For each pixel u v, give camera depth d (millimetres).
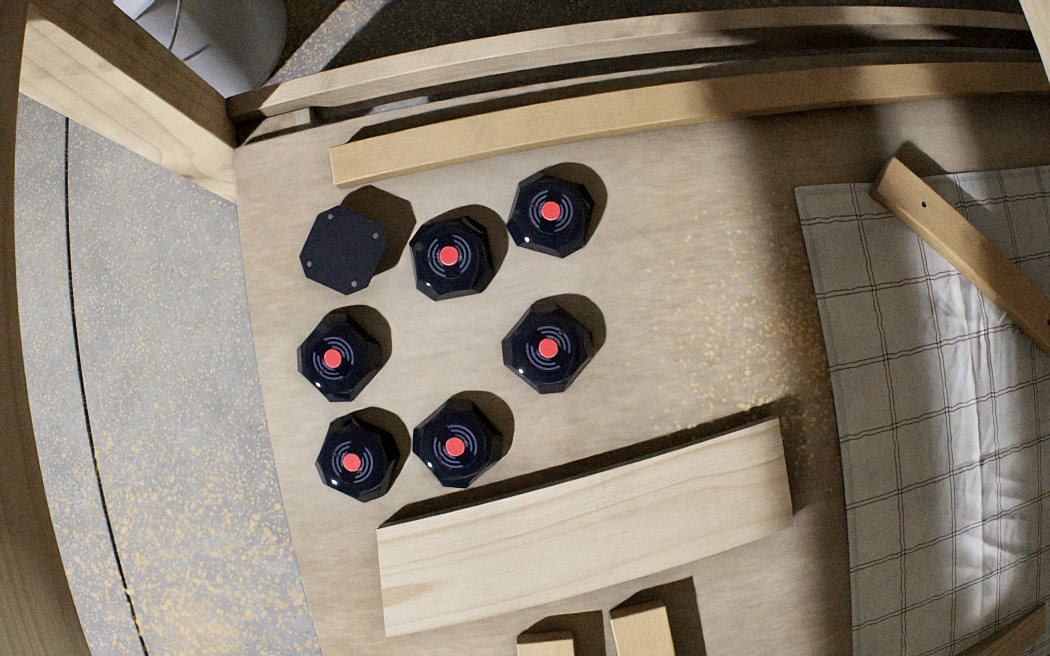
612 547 513
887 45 590
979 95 533
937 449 529
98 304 721
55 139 729
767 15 535
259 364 538
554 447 534
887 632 525
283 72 729
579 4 730
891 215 537
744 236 539
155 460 715
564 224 523
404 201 541
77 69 333
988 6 729
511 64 557
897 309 534
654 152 542
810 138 542
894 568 527
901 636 525
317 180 542
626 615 510
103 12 329
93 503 713
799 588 529
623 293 538
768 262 538
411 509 533
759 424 516
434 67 536
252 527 712
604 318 537
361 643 529
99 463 715
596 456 534
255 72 690
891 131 542
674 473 515
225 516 711
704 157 541
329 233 523
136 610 708
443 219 541
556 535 514
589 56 565
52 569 159
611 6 729
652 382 535
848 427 531
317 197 542
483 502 520
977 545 526
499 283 539
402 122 544
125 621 708
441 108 544
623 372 536
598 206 540
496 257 539
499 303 538
